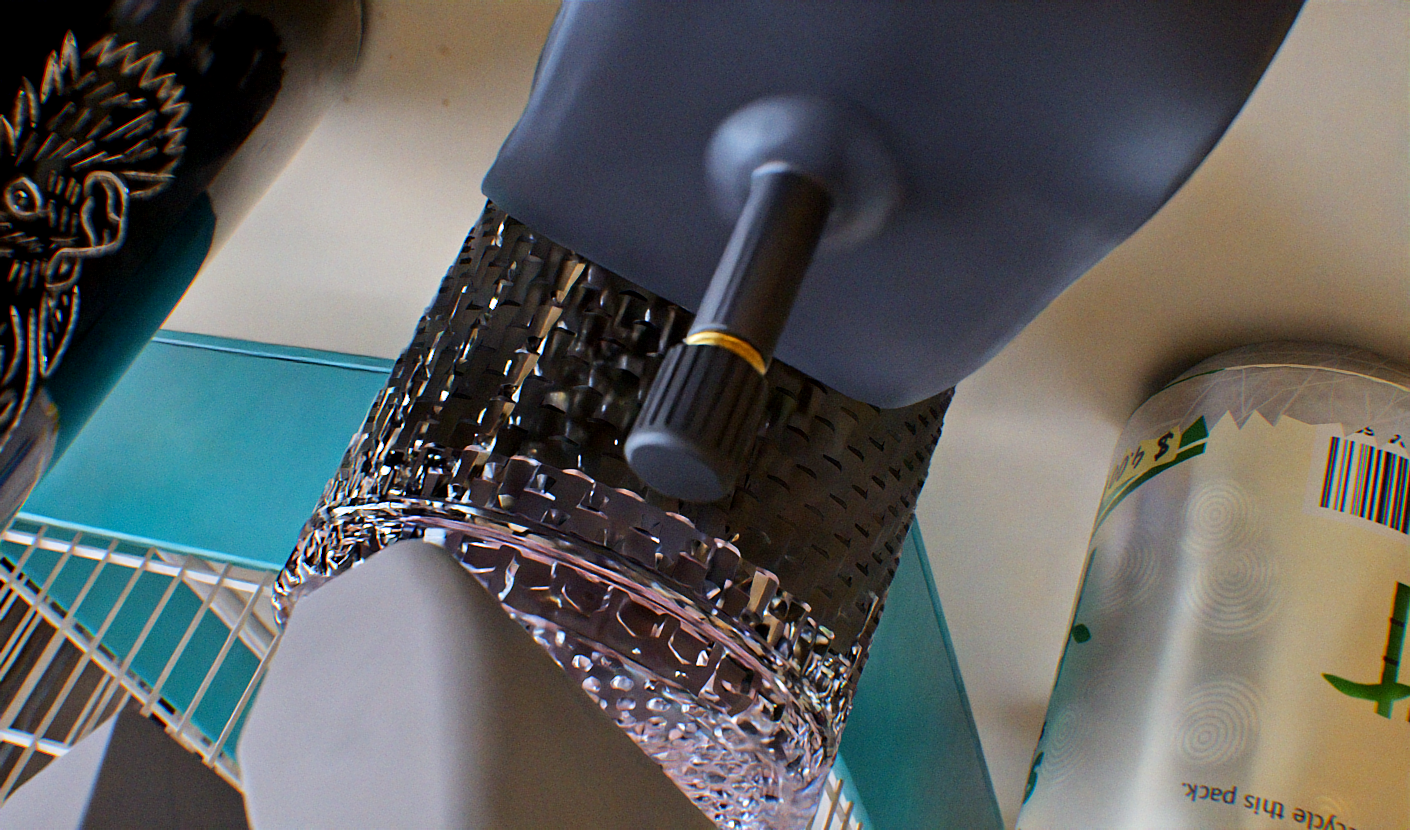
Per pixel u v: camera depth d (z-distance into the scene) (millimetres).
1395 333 256
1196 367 271
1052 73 137
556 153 165
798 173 151
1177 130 137
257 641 503
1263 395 252
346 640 133
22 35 209
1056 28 134
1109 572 252
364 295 360
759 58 144
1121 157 140
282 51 250
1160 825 215
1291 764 215
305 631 141
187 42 230
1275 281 256
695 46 146
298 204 338
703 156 158
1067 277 155
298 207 339
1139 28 133
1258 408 251
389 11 277
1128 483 262
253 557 353
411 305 356
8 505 232
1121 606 244
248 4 240
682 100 152
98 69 218
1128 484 262
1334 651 224
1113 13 133
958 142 144
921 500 348
